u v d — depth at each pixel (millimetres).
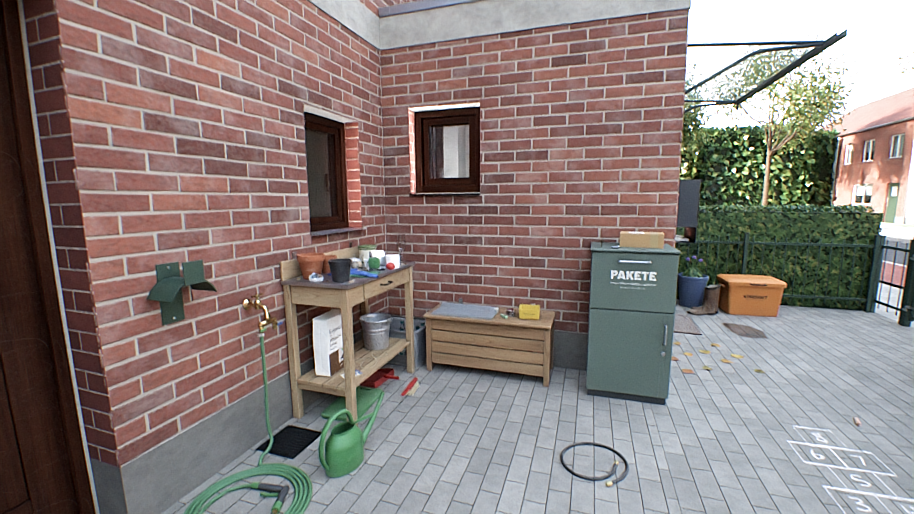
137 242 1523
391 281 2568
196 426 1788
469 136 3180
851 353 3273
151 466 1598
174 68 1629
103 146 1400
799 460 1940
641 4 2566
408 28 3089
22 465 1396
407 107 3191
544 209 2960
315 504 1700
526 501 1711
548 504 1692
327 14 2561
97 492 1563
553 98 2830
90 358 1445
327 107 2599
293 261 2326
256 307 2007
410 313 2930
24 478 1404
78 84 1316
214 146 1826
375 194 3233
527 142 2930
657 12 2551
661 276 2384
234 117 1922
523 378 2908
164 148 1607
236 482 1833
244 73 1966
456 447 2097
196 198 1752
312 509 1671
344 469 1874
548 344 2722
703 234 4945
